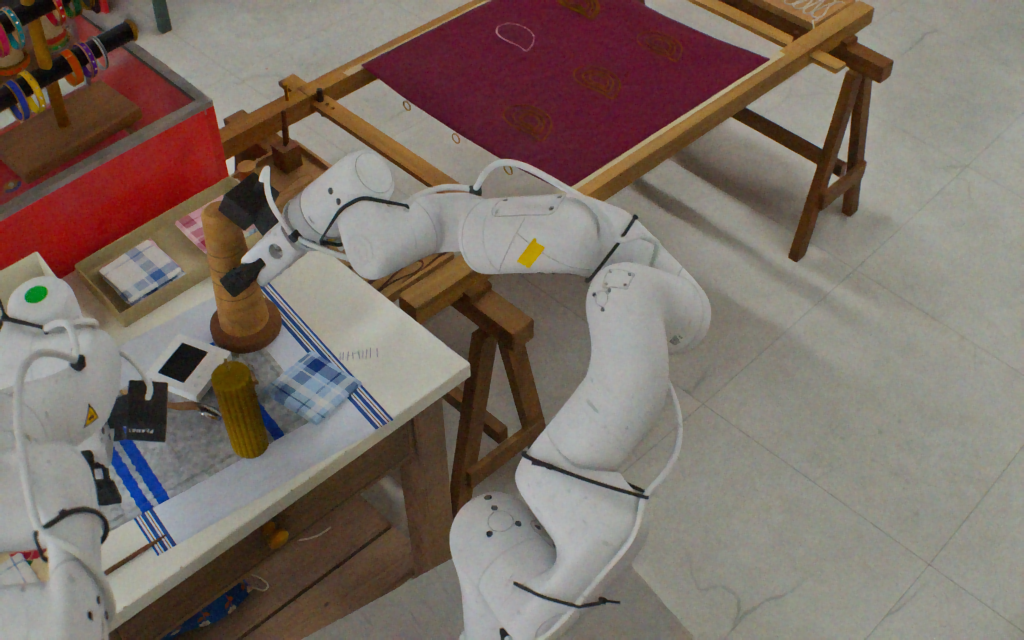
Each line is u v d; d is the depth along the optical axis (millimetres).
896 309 2679
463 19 2480
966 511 2259
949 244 2843
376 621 1440
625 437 1122
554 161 2125
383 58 2373
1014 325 2635
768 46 3497
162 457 1457
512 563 1146
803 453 2382
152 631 1424
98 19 1972
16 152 1658
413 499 1780
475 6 2519
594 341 1116
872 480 2326
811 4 2598
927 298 2704
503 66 2361
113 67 2007
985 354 2570
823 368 2550
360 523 2062
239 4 3719
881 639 2058
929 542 2210
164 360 1520
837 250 2828
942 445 2385
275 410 1513
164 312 1651
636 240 1237
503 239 1212
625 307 1083
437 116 2253
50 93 1649
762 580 2164
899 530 2234
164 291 1650
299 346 1601
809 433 2419
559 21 2484
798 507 2284
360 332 1619
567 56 2387
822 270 2777
